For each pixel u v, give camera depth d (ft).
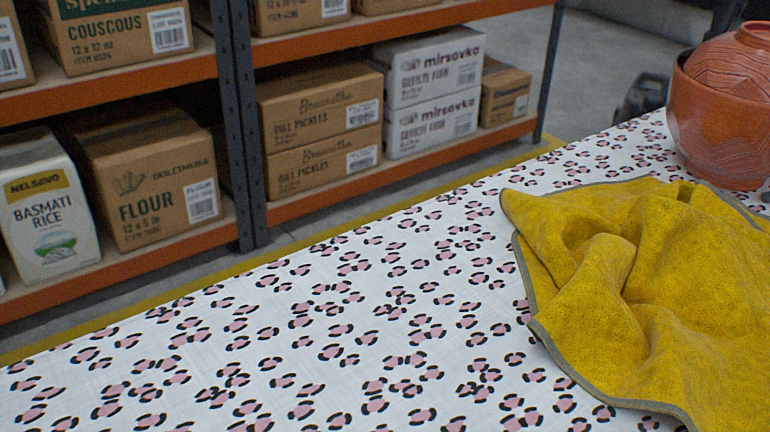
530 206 1.462
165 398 1.097
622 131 2.012
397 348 1.210
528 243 1.442
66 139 6.956
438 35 6.524
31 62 4.607
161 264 5.470
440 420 1.074
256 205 5.777
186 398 1.098
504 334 1.248
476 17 6.321
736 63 1.539
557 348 1.164
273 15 5.069
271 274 1.383
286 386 1.127
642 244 1.285
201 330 1.237
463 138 7.188
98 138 5.178
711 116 1.571
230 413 1.075
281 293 1.333
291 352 1.195
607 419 1.082
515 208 1.497
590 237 1.431
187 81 4.819
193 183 5.364
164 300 5.408
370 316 1.282
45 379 1.123
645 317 1.243
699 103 1.585
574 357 1.170
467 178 7.224
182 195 5.353
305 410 1.084
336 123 5.985
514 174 1.768
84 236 4.985
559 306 1.156
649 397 1.054
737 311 1.231
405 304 1.314
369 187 6.563
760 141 1.533
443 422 1.071
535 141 7.940
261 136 5.654
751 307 1.244
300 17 5.223
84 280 5.092
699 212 1.318
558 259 1.350
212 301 1.307
